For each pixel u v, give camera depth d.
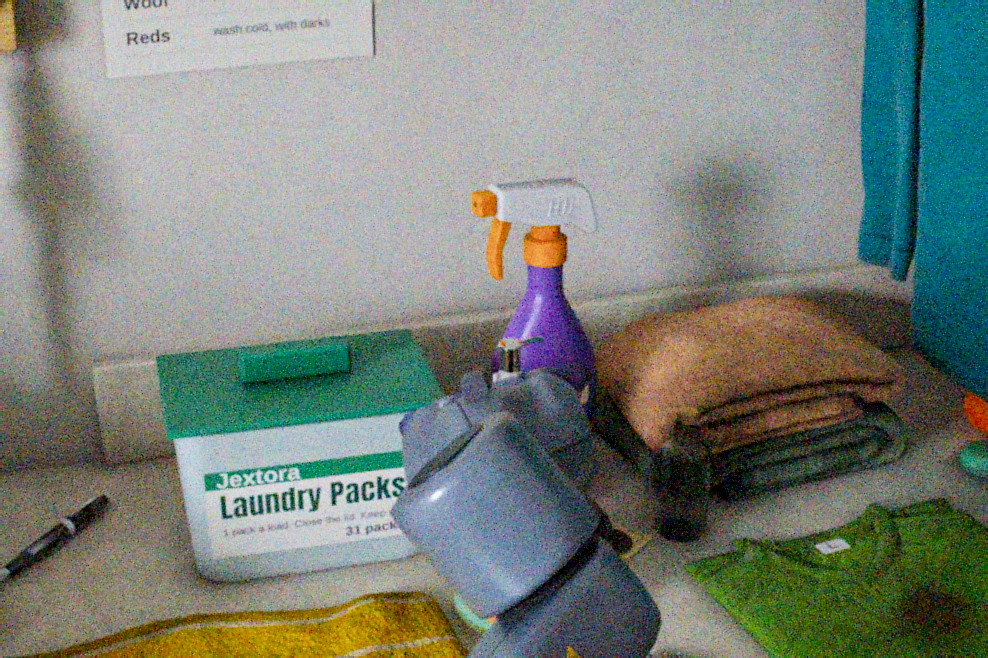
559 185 1.039
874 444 1.145
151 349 1.153
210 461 0.951
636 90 1.203
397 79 1.134
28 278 1.098
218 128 1.102
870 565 1.000
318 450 0.969
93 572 1.010
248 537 0.984
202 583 0.999
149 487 1.127
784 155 1.273
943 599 0.928
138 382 1.139
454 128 1.165
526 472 0.668
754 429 1.082
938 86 1.128
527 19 1.149
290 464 0.968
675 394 1.079
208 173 1.114
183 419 0.947
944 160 1.138
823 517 1.080
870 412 1.140
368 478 0.989
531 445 0.682
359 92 1.128
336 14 1.095
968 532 1.029
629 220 1.248
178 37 1.063
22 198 1.073
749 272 1.308
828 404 1.095
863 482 1.130
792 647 0.899
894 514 1.068
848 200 1.314
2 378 1.121
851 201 1.315
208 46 1.073
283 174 1.134
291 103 1.114
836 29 1.242
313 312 1.187
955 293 1.161
